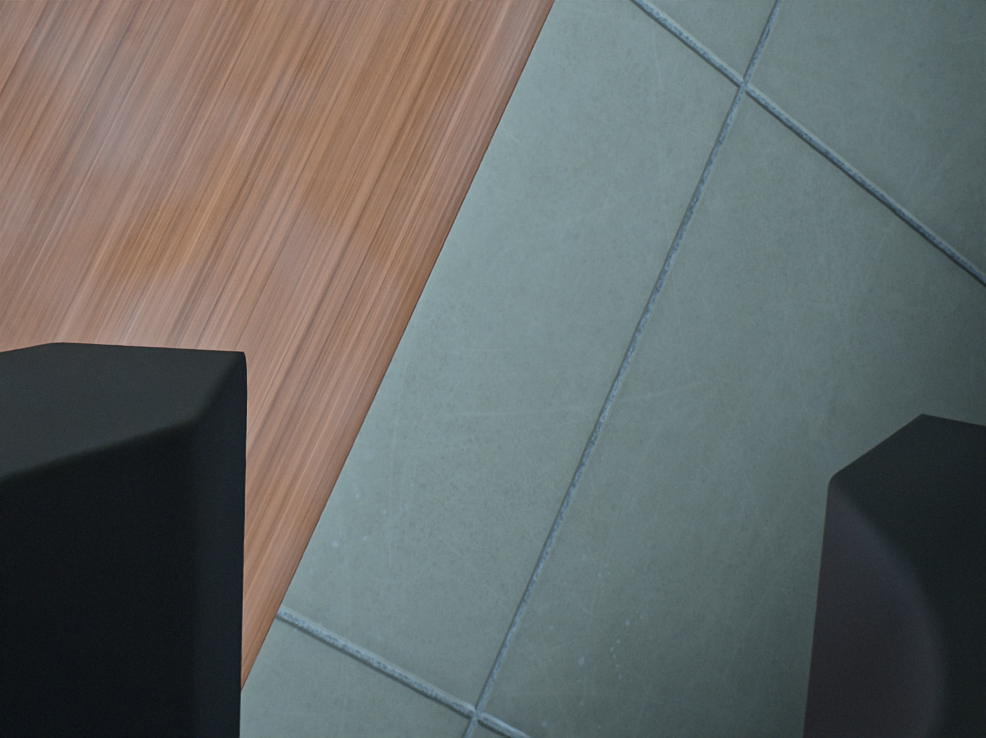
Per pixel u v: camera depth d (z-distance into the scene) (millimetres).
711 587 1518
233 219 415
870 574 94
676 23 1481
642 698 1486
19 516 95
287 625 1324
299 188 423
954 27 1636
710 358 1510
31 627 97
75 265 397
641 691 1485
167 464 106
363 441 1350
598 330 1453
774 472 1548
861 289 1590
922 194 1623
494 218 1401
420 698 1381
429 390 1377
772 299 1541
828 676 101
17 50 389
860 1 1579
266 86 418
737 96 1515
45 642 98
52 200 394
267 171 419
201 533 112
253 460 420
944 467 110
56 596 99
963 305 1652
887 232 1603
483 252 1397
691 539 1506
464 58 444
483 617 1407
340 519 1343
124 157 402
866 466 107
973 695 76
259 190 418
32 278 392
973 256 1657
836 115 1570
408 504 1371
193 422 109
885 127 1598
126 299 403
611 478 1463
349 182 430
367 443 1352
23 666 97
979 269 1661
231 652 133
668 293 1486
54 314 395
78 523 99
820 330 1568
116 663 104
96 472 100
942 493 103
